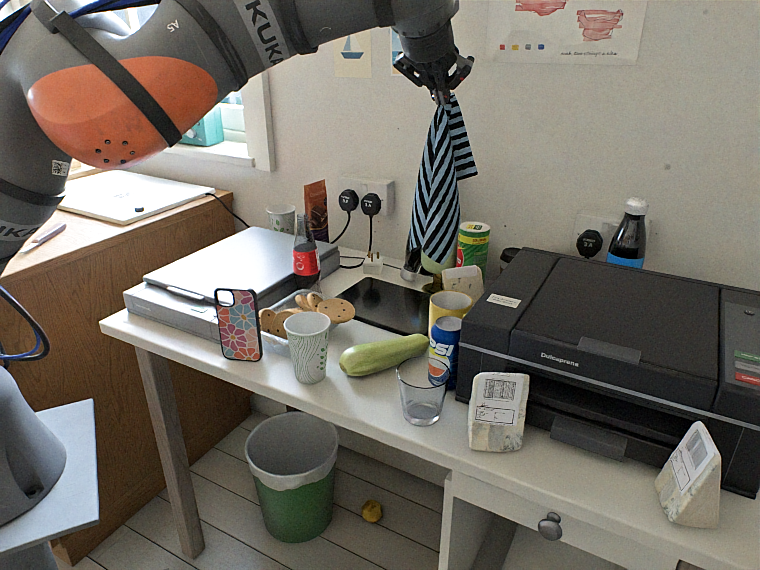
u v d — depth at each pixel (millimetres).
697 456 679
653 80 1040
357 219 1501
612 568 1174
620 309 880
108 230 1360
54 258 1215
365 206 1390
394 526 1586
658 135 1071
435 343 914
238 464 1801
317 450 1632
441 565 1016
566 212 1216
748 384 706
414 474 1756
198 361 1037
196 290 1145
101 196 1551
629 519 712
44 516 856
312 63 1381
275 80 1455
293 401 945
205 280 1188
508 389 790
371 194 1385
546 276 993
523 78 1151
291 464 1665
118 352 1431
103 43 571
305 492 1435
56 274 1237
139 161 620
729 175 1040
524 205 1256
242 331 1001
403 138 1339
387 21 628
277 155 1550
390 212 1417
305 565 1474
